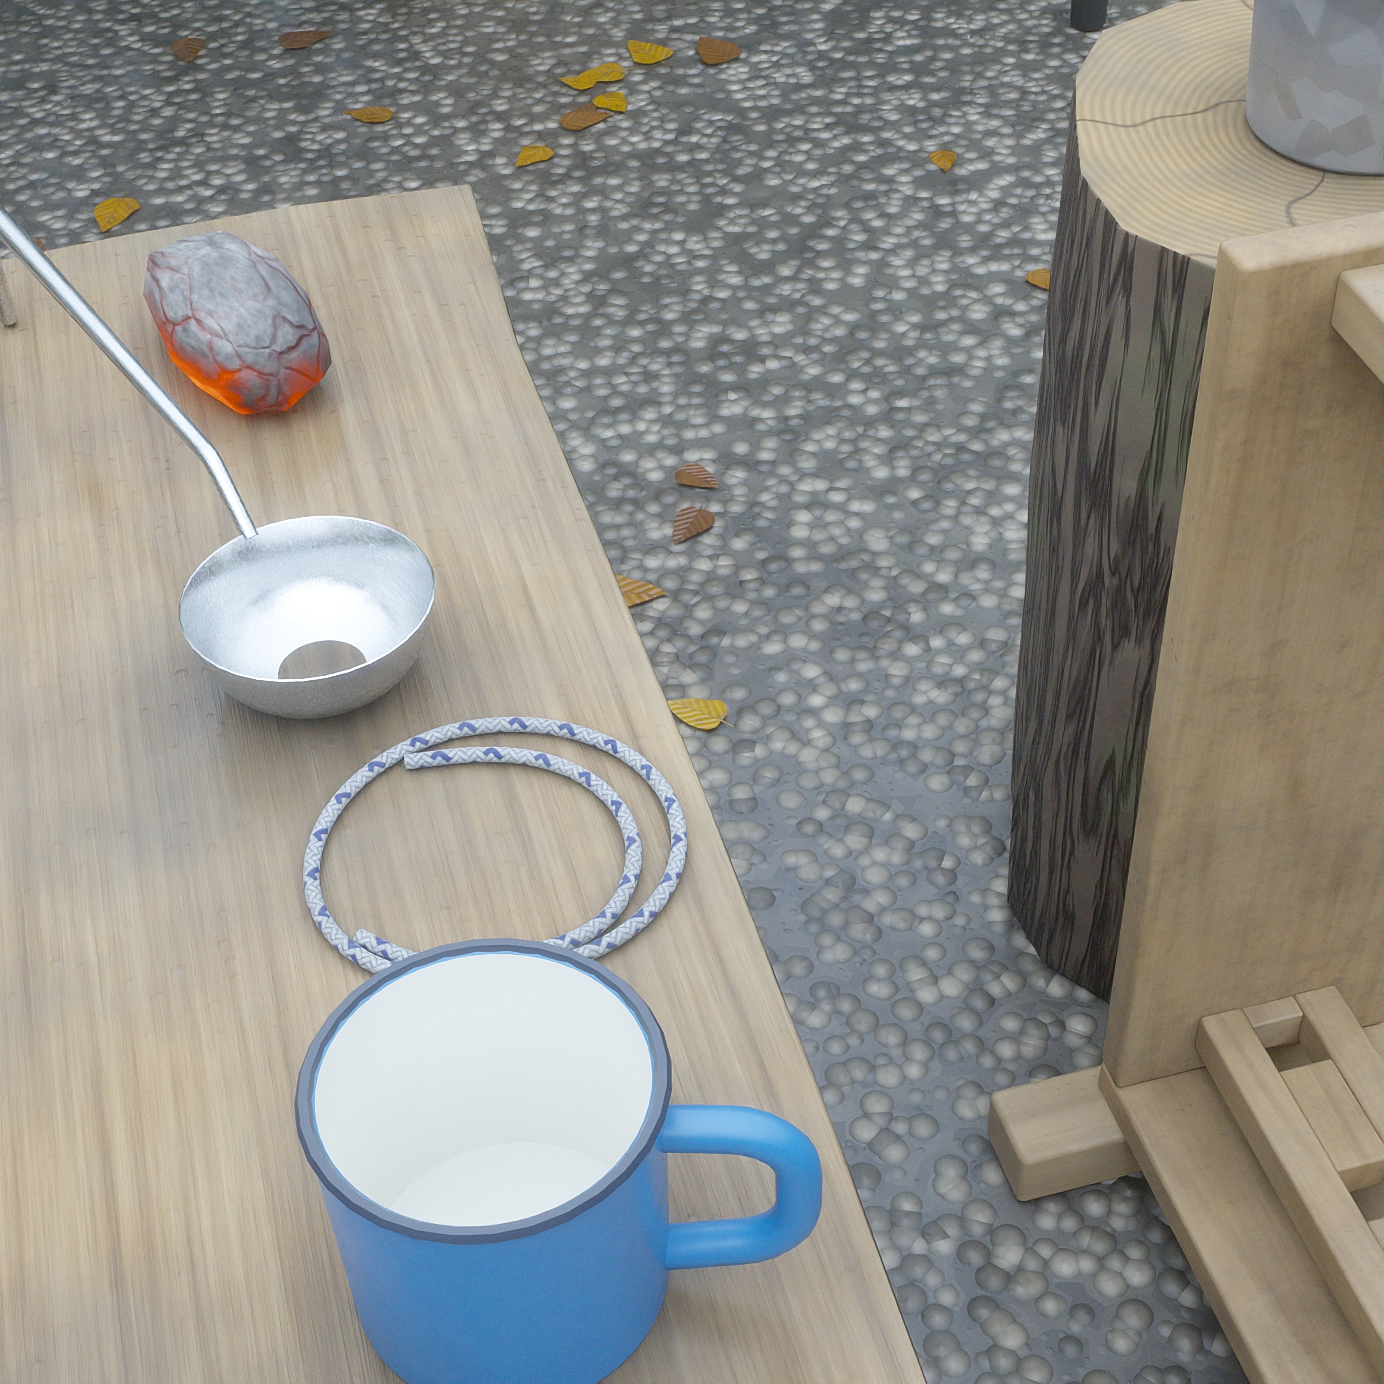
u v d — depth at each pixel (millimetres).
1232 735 907
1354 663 898
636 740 702
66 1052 617
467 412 831
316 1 2037
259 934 645
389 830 674
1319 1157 972
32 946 646
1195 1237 994
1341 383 797
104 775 696
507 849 666
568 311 1652
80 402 843
